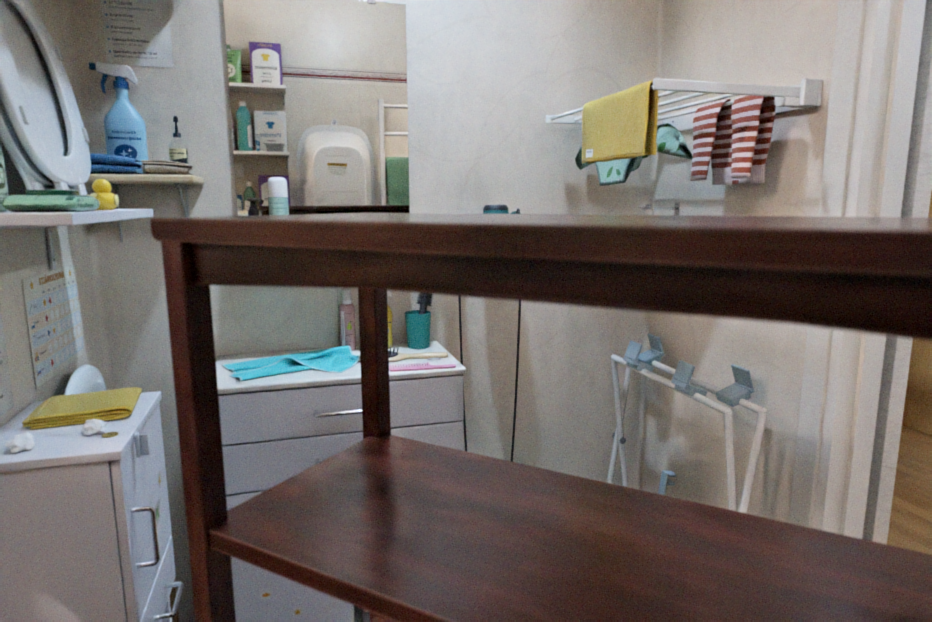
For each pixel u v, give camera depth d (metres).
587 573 0.539
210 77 1.555
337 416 1.463
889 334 0.313
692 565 0.551
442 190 1.770
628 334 2.025
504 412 1.945
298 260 0.504
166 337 1.628
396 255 0.456
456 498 0.676
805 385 1.399
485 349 1.891
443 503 0.665
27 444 0.921
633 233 0.358
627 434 2.089
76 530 0.928
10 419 1.062
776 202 1.470
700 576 0.534
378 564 0.553
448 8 1.690
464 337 1.865
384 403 0.852
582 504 0.662
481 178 1.797
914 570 0.543
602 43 1.832
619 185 1.925
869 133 1.239
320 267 0.494
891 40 1.216
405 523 0.624
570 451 2.037
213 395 0.603
